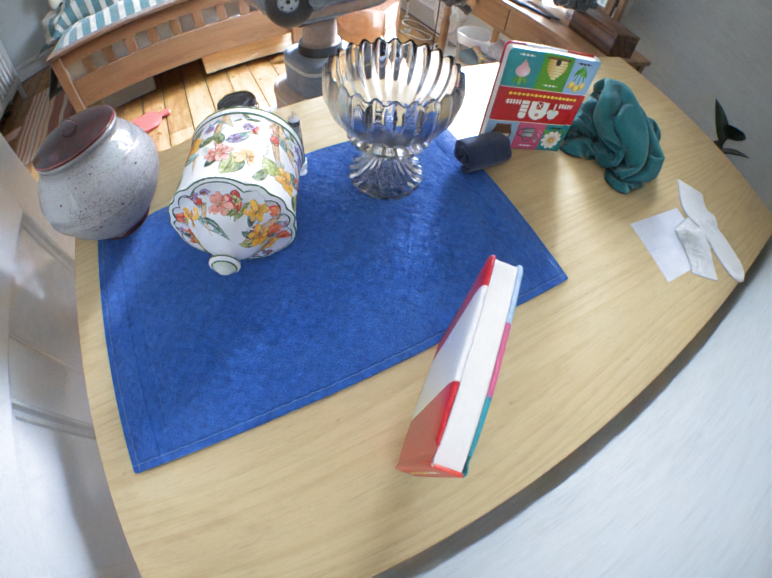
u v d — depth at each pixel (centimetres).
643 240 55.4
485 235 52.6
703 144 74.7
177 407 39.1
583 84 49.4
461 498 36.9
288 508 35.5
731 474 15.8
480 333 24.5
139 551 31.0
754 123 84.9
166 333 43.2
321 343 44.0
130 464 35.7
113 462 35.5
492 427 40.7
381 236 51.4
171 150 58.9
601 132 58.5
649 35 109.5
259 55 200.5
